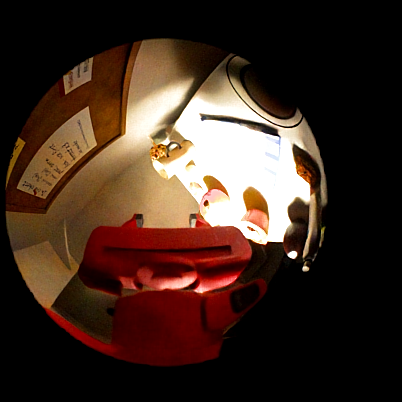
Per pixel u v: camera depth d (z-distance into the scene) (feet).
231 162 1.077
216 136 0.989
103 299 1.854
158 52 0.260
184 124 1.219
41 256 0.837
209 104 0.796
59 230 1.380
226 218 1.461
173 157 1.291
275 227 1.053
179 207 2.477
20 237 0.406
